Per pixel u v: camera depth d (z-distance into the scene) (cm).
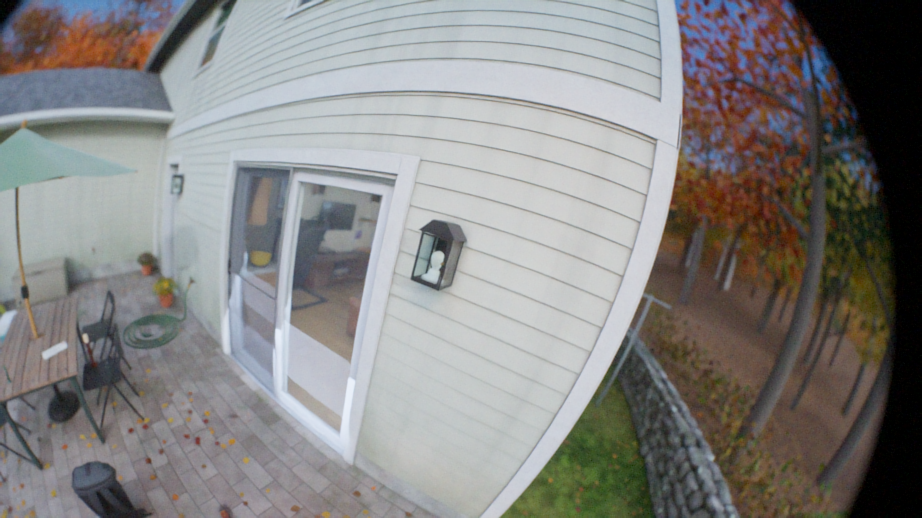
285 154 164.9
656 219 76.5
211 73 219.6
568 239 98.2
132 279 346.9
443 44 100.8
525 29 80.3
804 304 105.7
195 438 165.0
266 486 154.8
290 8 139.6
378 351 157.9
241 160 194.4
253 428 198.4
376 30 114.2
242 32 178.4
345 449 193.4
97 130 205.6
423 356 143.4
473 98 102.9
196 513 113.2
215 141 220.0
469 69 97.9
